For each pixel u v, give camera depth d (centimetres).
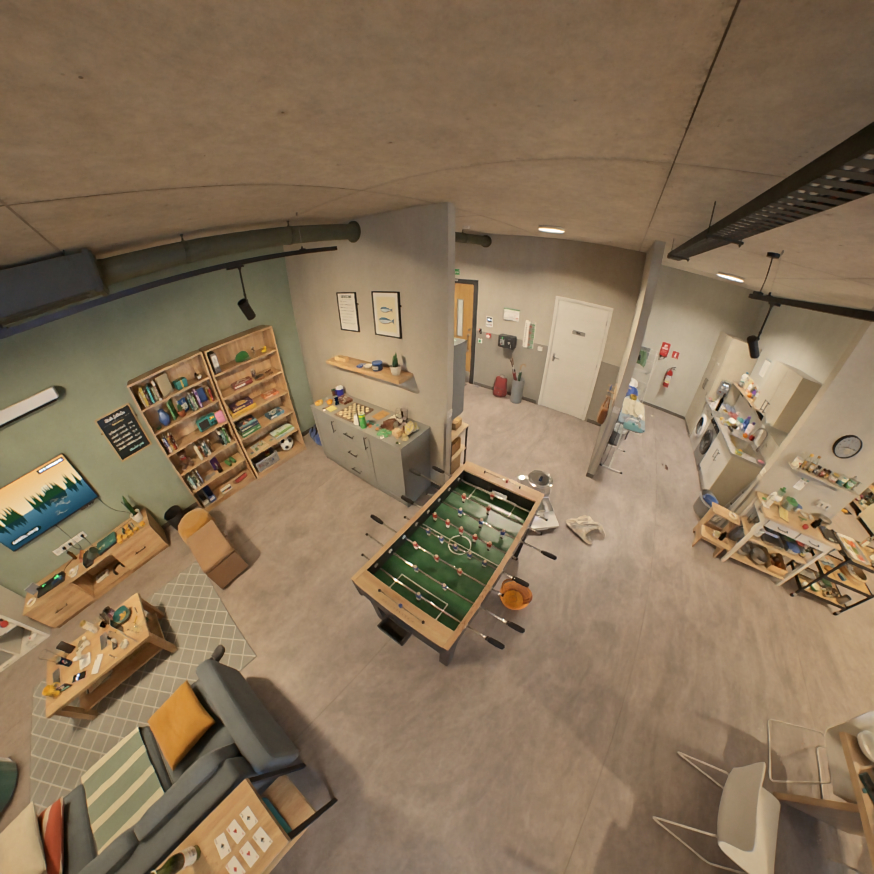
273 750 98.4
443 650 133.5
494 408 506.0
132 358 198.5
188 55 17.1
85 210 45.1
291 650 190.1
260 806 63.6
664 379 470.8
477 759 127.6
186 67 18.9
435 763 126.5
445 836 88.5
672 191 69.1
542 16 17.1
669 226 120.0
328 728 142.8
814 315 169.2
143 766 75.0
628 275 307.5
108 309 162.0
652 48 17.7
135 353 199.6
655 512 297.7
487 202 157.6
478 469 243.8
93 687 112.4
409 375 271.5
